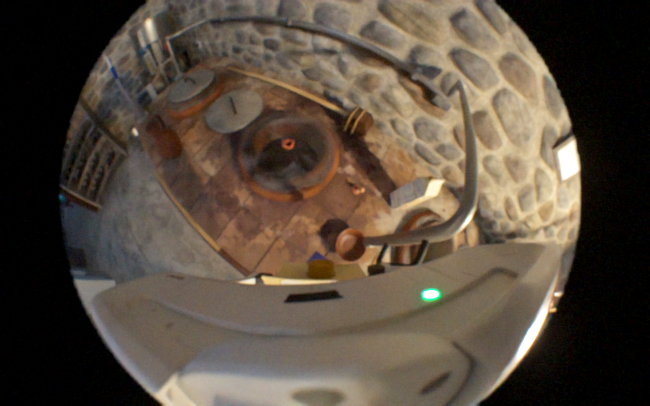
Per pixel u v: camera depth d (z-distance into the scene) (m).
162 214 0.996
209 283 0.060
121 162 0.956
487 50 0.162
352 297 0.050
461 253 0.064
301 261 0.563
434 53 0.333
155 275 0.051
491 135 0.393
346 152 0.726
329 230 0.613
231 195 0.587
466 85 0.342
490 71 0.215
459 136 0.529
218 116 0.646
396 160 0.771
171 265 0.900
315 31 0.500
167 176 0.542
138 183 0.987
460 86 0.314
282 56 0.709
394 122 0.730
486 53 0.177
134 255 0.789
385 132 0.814
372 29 0.382
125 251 0.752
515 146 0.319
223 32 0.626
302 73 0.774
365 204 0.670
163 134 0.433
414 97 0.551
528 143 0.240
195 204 0.543
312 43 0.570
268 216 0.588
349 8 0.335
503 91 0.227
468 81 0.326
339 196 0.659
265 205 0.598
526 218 0.414
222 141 0.639
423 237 0.219
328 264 0.121
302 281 0.088
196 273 0.944
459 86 0.318
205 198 0.559
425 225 0.623
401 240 0.276
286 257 0.558
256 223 0.573
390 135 0.820
